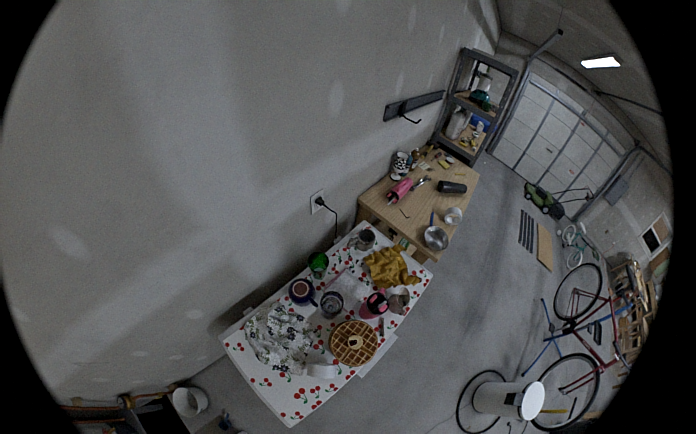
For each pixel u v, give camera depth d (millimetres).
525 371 863
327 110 550
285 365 579
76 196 151
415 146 1417
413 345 1273
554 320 1130
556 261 1687
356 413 904
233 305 804
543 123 2178
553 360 801
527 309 1326
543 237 1963
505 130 2942
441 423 754
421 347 1255
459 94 1370
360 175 986
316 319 722
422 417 827
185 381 877
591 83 943
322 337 672
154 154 266
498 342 1165
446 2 546
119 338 314
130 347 365
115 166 207
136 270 327
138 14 102
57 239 121
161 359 549
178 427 547
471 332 1288
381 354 641
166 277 421
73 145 119
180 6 143
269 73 352
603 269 1346
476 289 1577
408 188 1121
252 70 320
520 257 1795
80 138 128
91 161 161
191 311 582
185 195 368
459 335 1287
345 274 858
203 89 274
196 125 306
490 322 1321
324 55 412
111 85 137
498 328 1262
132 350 377
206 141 343
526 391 462
